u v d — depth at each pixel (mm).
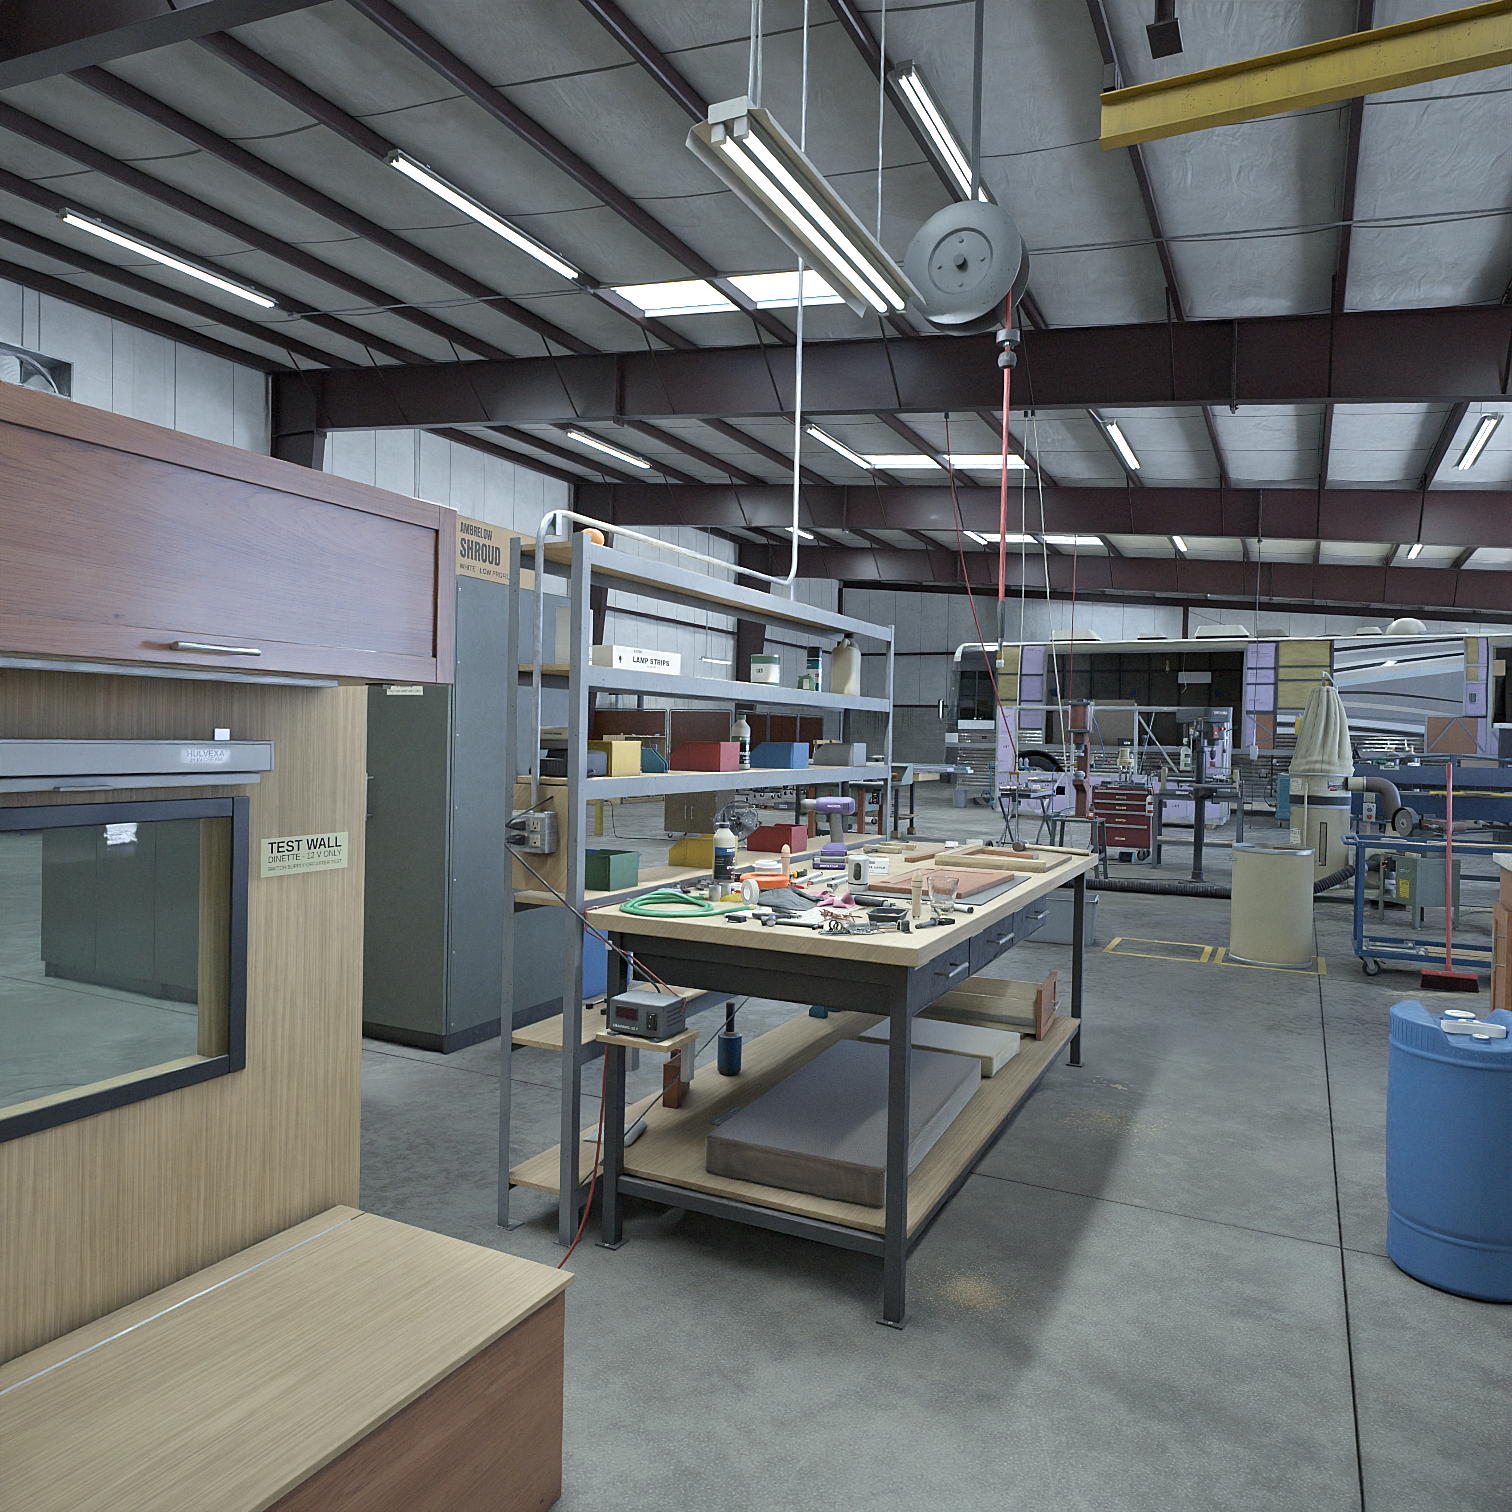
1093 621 33400
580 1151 3107
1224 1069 4497
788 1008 5351
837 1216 2586
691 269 10634
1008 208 9016
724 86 7623
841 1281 2675
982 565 27063
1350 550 22578
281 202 10416
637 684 3050
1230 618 31663
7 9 6579
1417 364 9838
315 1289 1813
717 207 9537
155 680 1780
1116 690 24324
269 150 9358
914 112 7288
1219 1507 1909
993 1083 3615
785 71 7342
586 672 2826
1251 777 20828
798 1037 4334
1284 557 24231
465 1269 1891
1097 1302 2601
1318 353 10190
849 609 37012
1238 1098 4130
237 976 1923
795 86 7495
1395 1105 2801
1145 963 6638
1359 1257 2860
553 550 2882
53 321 13705
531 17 7061
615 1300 2562
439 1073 4224
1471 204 8158
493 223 9769
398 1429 1544
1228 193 8372
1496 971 3710
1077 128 7676
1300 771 9578
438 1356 1627
